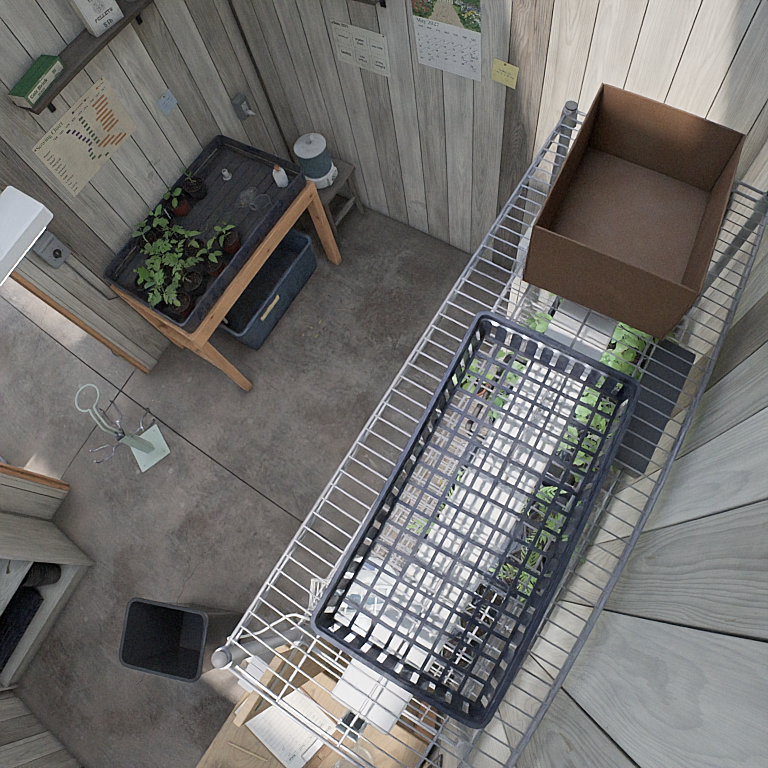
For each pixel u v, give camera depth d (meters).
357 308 3.055
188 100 2.368
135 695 2.504
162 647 2.410
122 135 2.158
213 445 2.897
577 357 0.805
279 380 2.972
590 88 1.672
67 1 1.642
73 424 3.059
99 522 2.836
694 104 1.488
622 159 0.975
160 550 2.741
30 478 2.606
